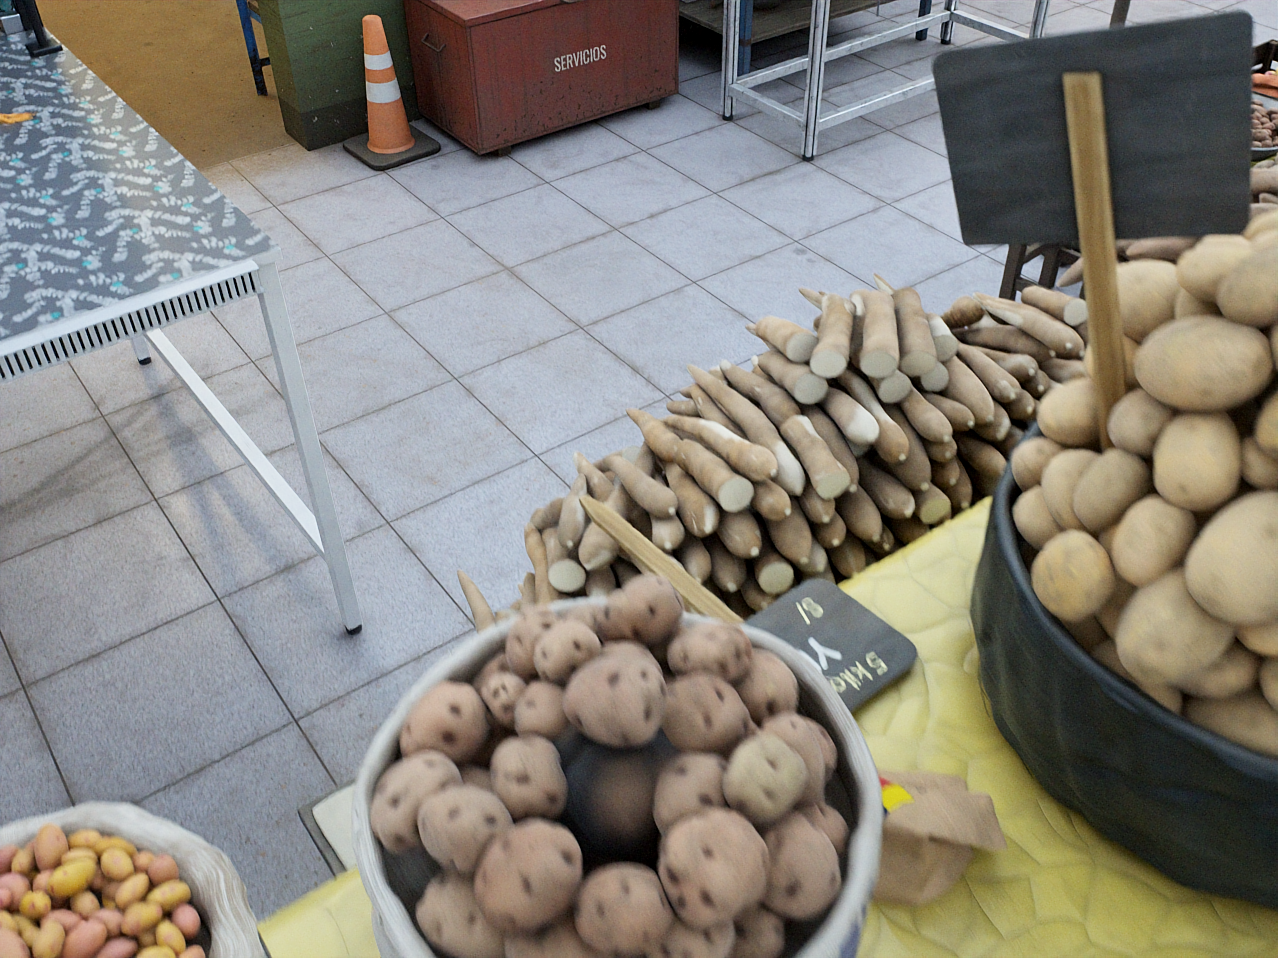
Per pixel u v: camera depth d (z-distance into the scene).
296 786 2.170
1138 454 1.063
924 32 4.911
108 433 2.969
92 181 2.057
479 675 1.046
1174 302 1.114
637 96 4.342
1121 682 1.036
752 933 0.849
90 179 2.062
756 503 1.595
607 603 1.007
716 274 3.526
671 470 1.723
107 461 2.885
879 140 4.211
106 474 2.848
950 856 1.134
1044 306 1.983
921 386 1.755
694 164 4.079
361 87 4.174
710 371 2.081
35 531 2.697
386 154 4.109
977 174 1.085
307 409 2.083
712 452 1.700
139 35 5.050
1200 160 0.984
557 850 0.803
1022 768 1.232
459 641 2.435
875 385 1.711
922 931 1.097
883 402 1.746
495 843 0.827
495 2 3.876
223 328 3.327
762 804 0.844
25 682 2.362
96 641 2.443
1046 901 1.118
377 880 0.871
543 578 1.715
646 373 3.146
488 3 3.869
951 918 1.106
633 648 0.971
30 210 1.978
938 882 1.124
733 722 0.918
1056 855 1.155
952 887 1.131
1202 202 1.003
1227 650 1.004
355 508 2.748
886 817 1.103
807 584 1.417
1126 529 1.023
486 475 2.834
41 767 2.207
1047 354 1.860
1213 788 1.013
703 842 0.805
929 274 3.516
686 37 4.919
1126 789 1.078
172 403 3.062
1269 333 0.996
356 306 3.408
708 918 0.789
